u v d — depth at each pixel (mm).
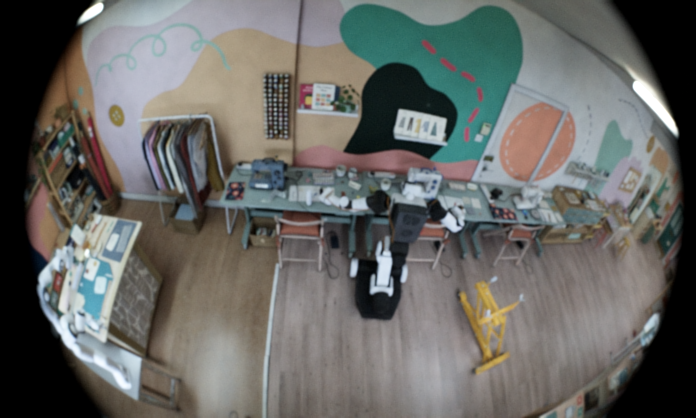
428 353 2492
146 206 3234
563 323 2732
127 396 1426
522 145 2903
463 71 2306
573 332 2614
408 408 2059
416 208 1989
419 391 2193
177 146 2291
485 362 2417
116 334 1436
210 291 2635
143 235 2907
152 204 3280
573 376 2116
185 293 2544
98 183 2848
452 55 2196
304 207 2651
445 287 3069
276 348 2359
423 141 2763
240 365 2158
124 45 1676
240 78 2263
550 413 1290
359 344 2510
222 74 2207
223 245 3065
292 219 2780
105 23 1335
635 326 2448
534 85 2318
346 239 3386
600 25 571
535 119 2628
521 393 2094
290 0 1773
